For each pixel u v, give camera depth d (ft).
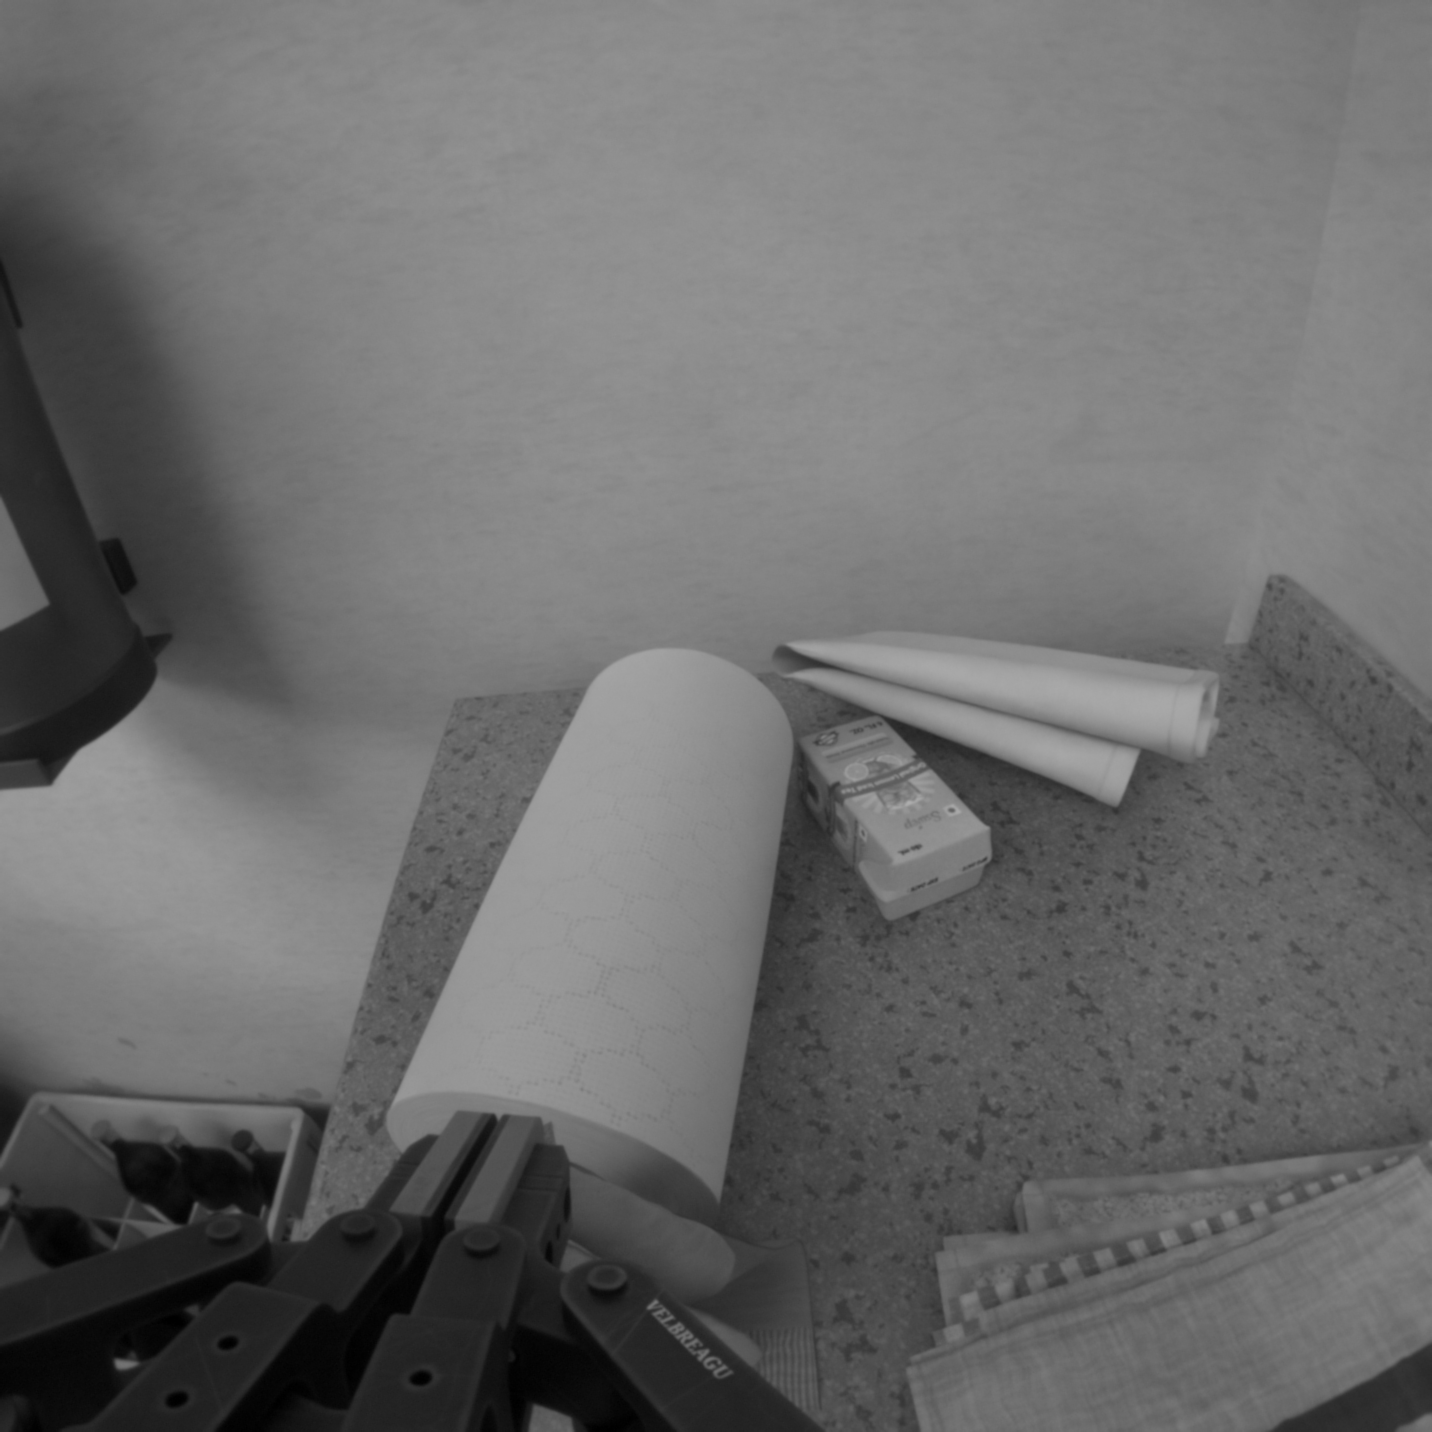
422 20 1.161
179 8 1.077
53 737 1.415
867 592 1.952
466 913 1.342
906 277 1.517
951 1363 0.737
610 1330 0.276
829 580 1.927
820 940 1.269
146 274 1.361
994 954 1.223
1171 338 1.598
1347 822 1.380
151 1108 3.065
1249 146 1.341
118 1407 0.186
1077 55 1.250
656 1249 0.550
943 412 1.694
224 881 2.402
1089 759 1.287
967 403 1.683
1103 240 1.471
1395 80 1.131
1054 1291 0.750
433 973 1.242
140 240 1.318
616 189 1.385
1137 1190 0.872
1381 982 1.093
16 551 1.256
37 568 1.305
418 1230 0.348
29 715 1.373
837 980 1.207
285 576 1.808
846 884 1.359
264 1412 0.212
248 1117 3.096
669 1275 0.562
